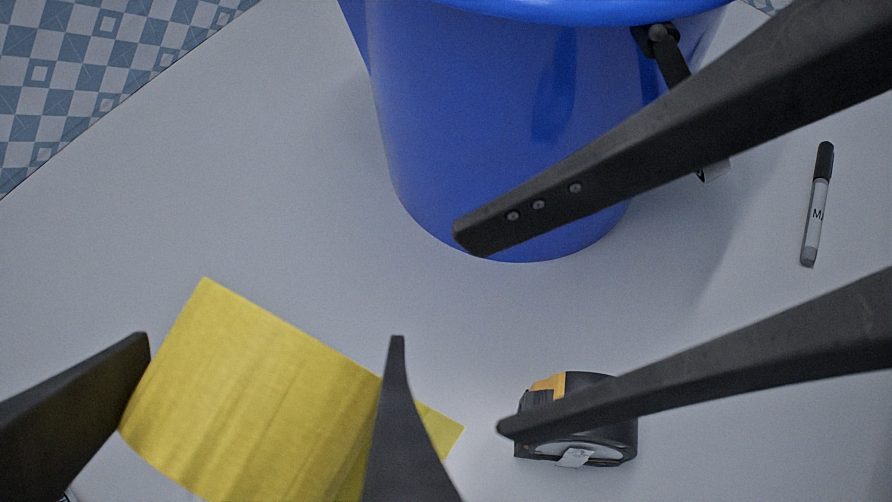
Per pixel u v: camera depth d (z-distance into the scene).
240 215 0.543
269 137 0.584
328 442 0.150
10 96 0.504
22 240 0.529
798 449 0.452
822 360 0.110
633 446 0.397
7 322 0.491
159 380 0.147
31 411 0.113
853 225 0.548
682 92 0.138
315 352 0.146
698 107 0.135
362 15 0.376
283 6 0.670
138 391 0.152
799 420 0.463
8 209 0.544
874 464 0.446
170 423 0.141
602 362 0.485
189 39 0.629
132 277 0.513
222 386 0.142
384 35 0.366
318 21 0.659
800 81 0.131
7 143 0.525
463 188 0.446
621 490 0.439
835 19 0.125
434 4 0.314
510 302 0.508
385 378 0.136
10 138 0.525
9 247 0.525
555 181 0.147
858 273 0.524
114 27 0.551
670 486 0.440
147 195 0.552
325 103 0.604
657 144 0.141
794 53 0.127
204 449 0.139
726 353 0.115
